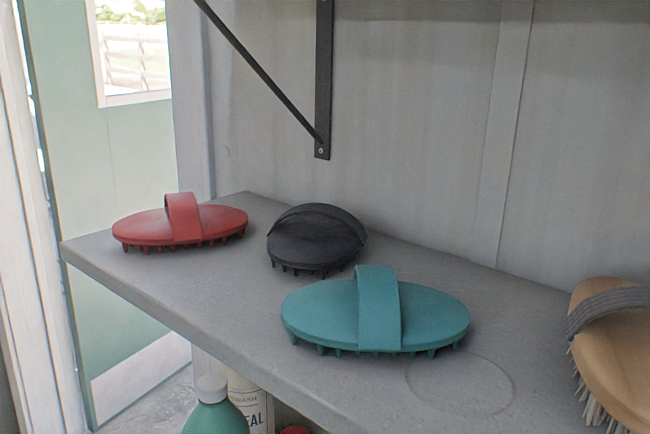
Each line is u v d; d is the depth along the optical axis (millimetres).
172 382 2425
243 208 685
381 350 363
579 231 466
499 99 482
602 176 443
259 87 691
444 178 543
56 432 2025
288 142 681
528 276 508
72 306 1908
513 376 364
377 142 587
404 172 573
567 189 464
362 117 592
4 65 1584
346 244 518
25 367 1869
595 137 439
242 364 387
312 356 381
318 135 624
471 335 412
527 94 467
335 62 598
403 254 556
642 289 348
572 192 462
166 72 16825
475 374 365
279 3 632
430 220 567
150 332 2267
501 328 422
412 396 342
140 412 2235
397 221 596
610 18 411
